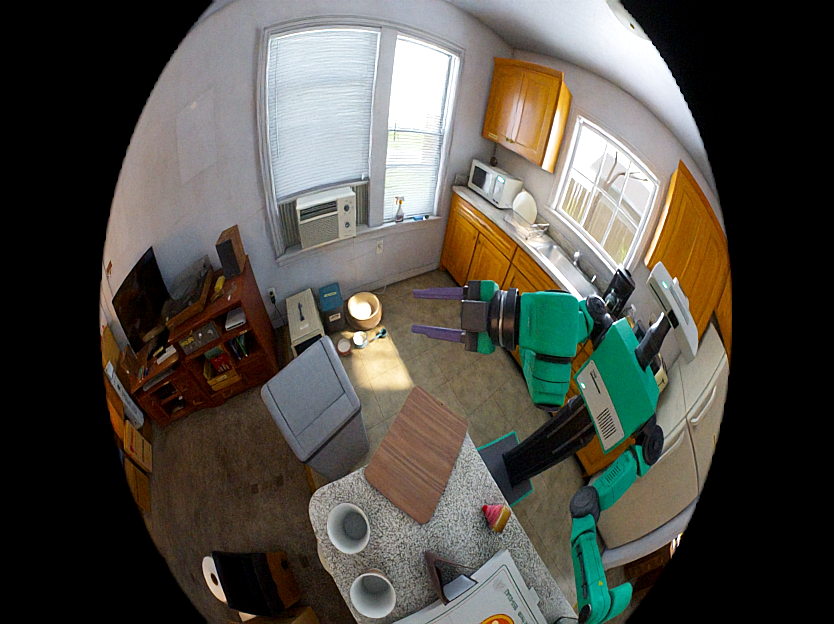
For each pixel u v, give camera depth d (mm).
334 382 744
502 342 252
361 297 1996
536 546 881
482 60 1177
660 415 530
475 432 1445
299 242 1495
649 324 830
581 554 173
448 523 396
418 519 392
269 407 566
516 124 1335
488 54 1143
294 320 1448
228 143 666
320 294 1670
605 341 385
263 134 808
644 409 232
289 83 728
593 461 1044
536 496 1131
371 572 252
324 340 734
